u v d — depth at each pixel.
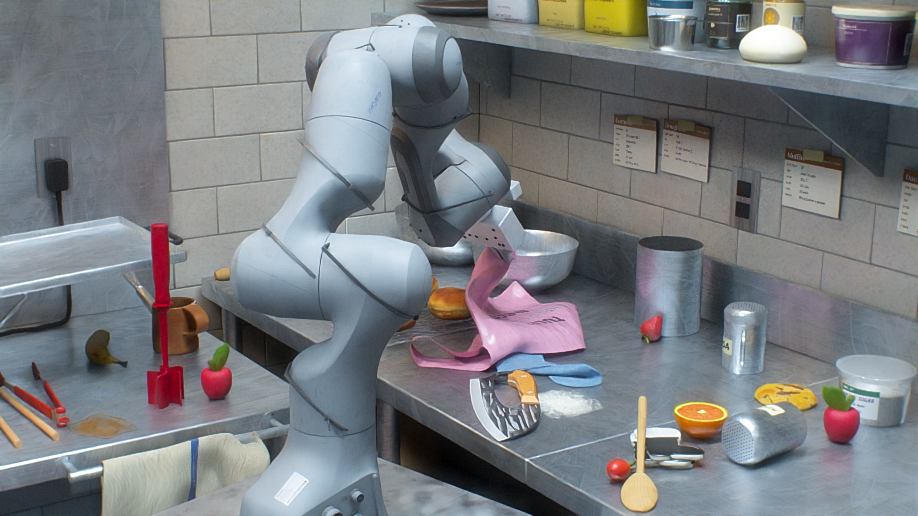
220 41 2.766
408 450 2.743
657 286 2.456
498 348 2.282
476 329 2.507
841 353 2.309
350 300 1.660
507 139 3.082
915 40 2.134
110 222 2.490
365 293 1.654
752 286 2.462
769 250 2.454
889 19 1.947
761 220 2.460
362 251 1.665
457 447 2.965
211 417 2.177
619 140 2.744
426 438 2.749
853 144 2.161
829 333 2.325
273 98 2.860
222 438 2.107
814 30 2.300
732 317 2.266
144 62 2.674
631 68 2.699
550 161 2.959
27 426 2.132
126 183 2.707
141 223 2.743
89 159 2.655
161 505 2.058
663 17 2.254
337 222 1.752
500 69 3.017
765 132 2.424
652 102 2.661
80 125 2.630
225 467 2.118
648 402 2.148
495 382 2.231
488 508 1.840
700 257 2.461
